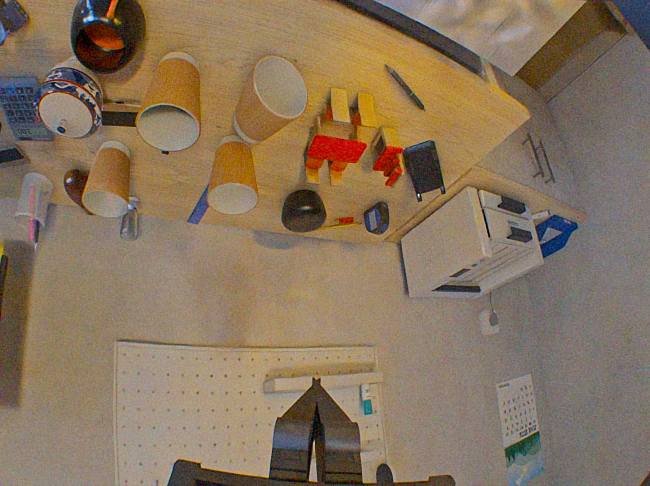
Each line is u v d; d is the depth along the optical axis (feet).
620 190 4.192
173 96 1.466
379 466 3.091
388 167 2.369
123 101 1.804
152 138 1.655
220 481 0.488
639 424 3.522
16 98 1.467
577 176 4.871
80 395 2.229
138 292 2.764
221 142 2.238
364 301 3.892
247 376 2.922
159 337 2.734
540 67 5.089
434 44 2.180
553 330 5.059
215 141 2.275
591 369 4.360
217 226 3.350
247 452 2.681
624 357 3.913
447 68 1.961
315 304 3.589
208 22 1.518
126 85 1.716
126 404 2.340
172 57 1.590
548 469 4.468
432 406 3.844
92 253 2.646
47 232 2.469
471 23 1.541
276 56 1.758
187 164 2.427
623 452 3.641
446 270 3.497
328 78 1.958
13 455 1.762
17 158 1.897
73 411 2.155
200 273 3.111
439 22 1.536
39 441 1.921
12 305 2.125
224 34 1.597
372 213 3.273
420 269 3.851
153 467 2.270
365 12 1.936
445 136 2.526
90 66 1.329
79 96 1.372
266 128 1.798
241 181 2.085
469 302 4.738
